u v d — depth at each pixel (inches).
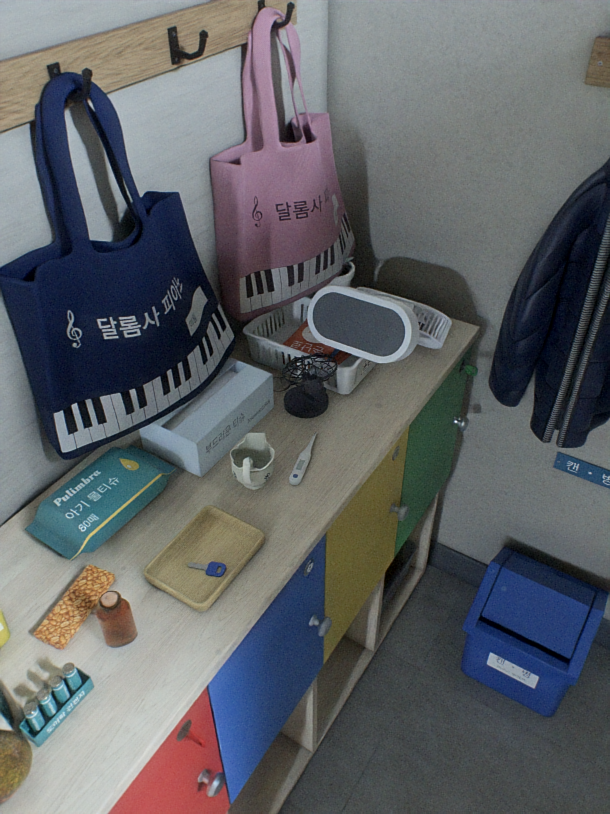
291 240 50.80
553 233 47.53
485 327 60.15
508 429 64.94
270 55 48.33
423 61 50.52
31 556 39.39
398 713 68.33
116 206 40.97
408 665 72.18
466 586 79.50
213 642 35.16
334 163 55.41
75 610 36.00
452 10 47.57
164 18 38.38
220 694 37.17
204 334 44.14
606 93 45.30
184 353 42.42
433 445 58.33
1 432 39.43
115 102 38.28
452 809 61.69
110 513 39.34
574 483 64.24
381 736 66.64
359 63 53.22
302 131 49.99
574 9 43.69
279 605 40.16
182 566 38.56
